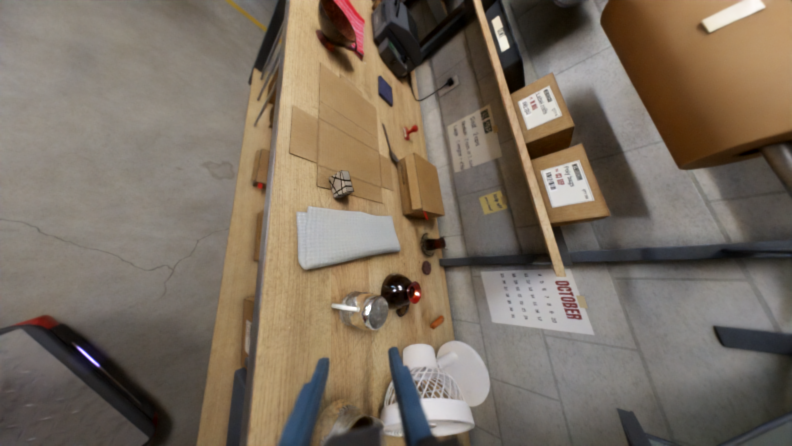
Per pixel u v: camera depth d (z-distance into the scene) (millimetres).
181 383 712
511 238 677
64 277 585
